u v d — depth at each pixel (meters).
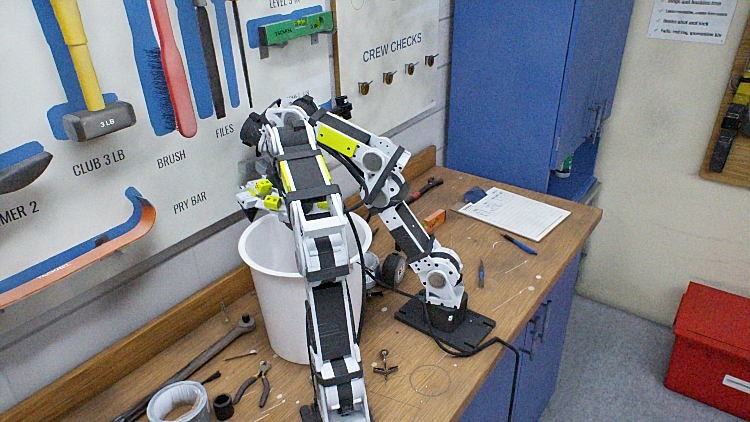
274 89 1.281
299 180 0.888
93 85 0.887
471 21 1.835
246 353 1.215
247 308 1.351
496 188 1.875
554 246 1.564
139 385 1.143
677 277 2.481
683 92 2.161
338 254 0.856
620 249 2.585
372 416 1.045
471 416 1.309
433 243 1.231
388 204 1.143
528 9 1.708
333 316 0.909
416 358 1.190
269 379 1.147
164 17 0.929
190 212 1.180
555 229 1.644
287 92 1.319
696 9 2.026
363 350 1.214
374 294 1.370
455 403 1.082
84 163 0.964
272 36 1.176
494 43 1.819
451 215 1.731
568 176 2.466
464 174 1.991
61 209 0.954
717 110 2.120
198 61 1.093
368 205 1.162
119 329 1.142
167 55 0.950
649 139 2.306
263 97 1.260
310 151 0.937
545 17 1.688
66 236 0.974
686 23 2.061
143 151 1.049
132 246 1.088
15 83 0.845
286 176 0.890
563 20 1.661
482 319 1.280
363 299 1.020
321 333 0.909
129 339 1.148
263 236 1.219
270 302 1.105
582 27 1.686
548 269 1.467
